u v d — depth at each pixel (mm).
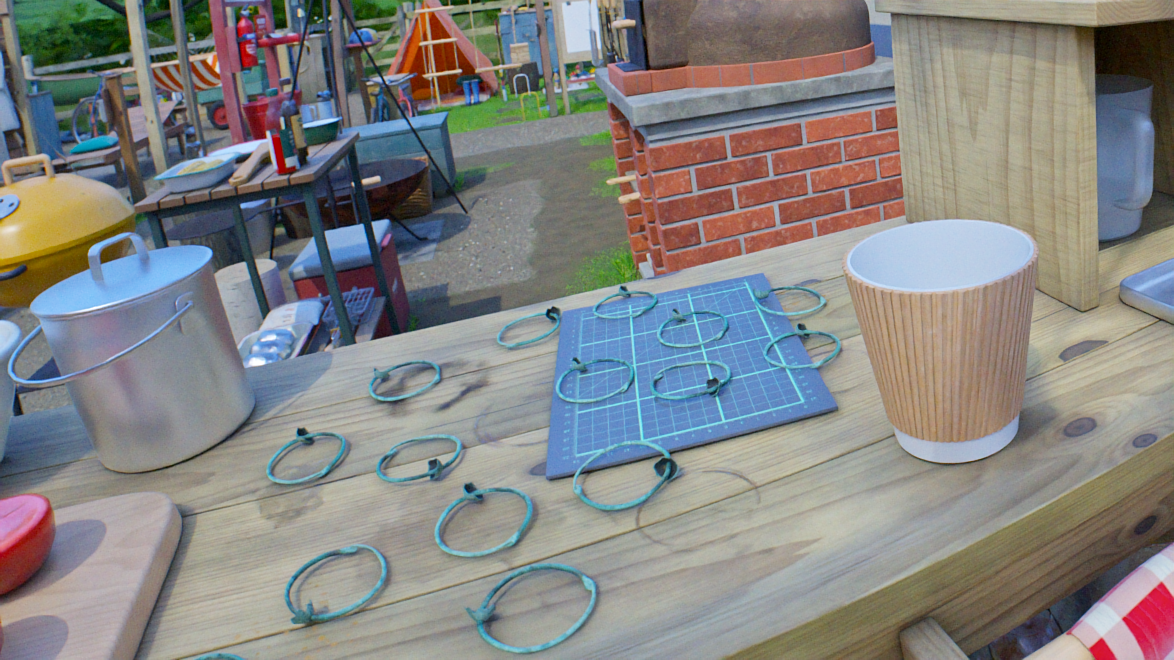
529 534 298
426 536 281
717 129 1925
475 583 259
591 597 261
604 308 546
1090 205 547
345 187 2323
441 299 2320
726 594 280
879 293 346
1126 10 494
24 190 892
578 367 444
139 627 167
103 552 185
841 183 2188
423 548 272
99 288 255
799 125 2079
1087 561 396
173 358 283
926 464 381
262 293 1543
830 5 2120
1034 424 418
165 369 277
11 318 1604
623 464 363
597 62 5014
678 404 420
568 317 527
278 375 394
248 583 217
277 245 2722
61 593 156
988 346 362
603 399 417
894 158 2293
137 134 4147
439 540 275
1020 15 540
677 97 1837
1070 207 549
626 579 280
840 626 280
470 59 7135
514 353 472
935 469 377
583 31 6122
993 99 605
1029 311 387
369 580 243
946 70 656
